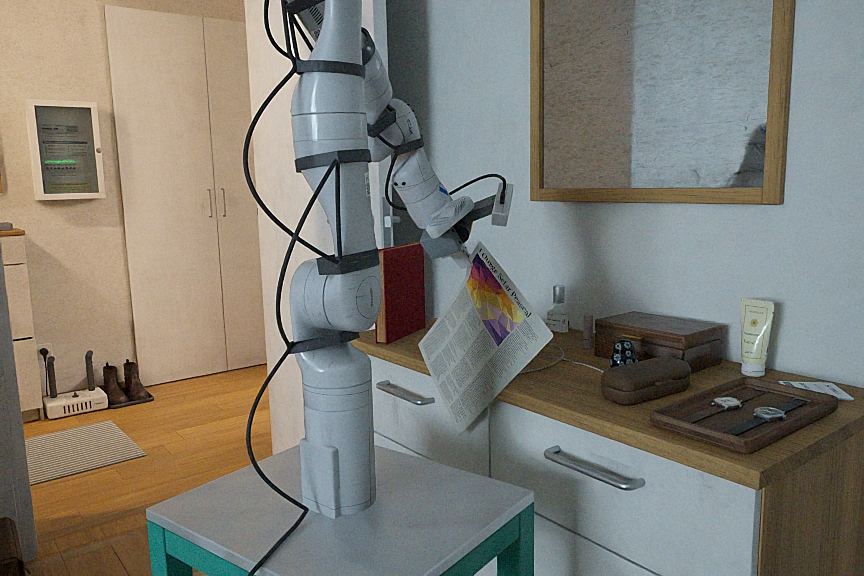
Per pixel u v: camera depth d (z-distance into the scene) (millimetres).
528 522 935
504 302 1153
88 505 2503
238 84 4093
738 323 1290
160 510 909
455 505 905
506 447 1202
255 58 2337
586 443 1052
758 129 1207
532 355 1120
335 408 862
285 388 2441
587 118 1502
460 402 1255
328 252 2048
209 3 3956
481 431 1252
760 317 1192
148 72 3777
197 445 3058
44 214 3562
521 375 1240
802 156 1165
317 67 783
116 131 3711
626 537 1011
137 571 2067
